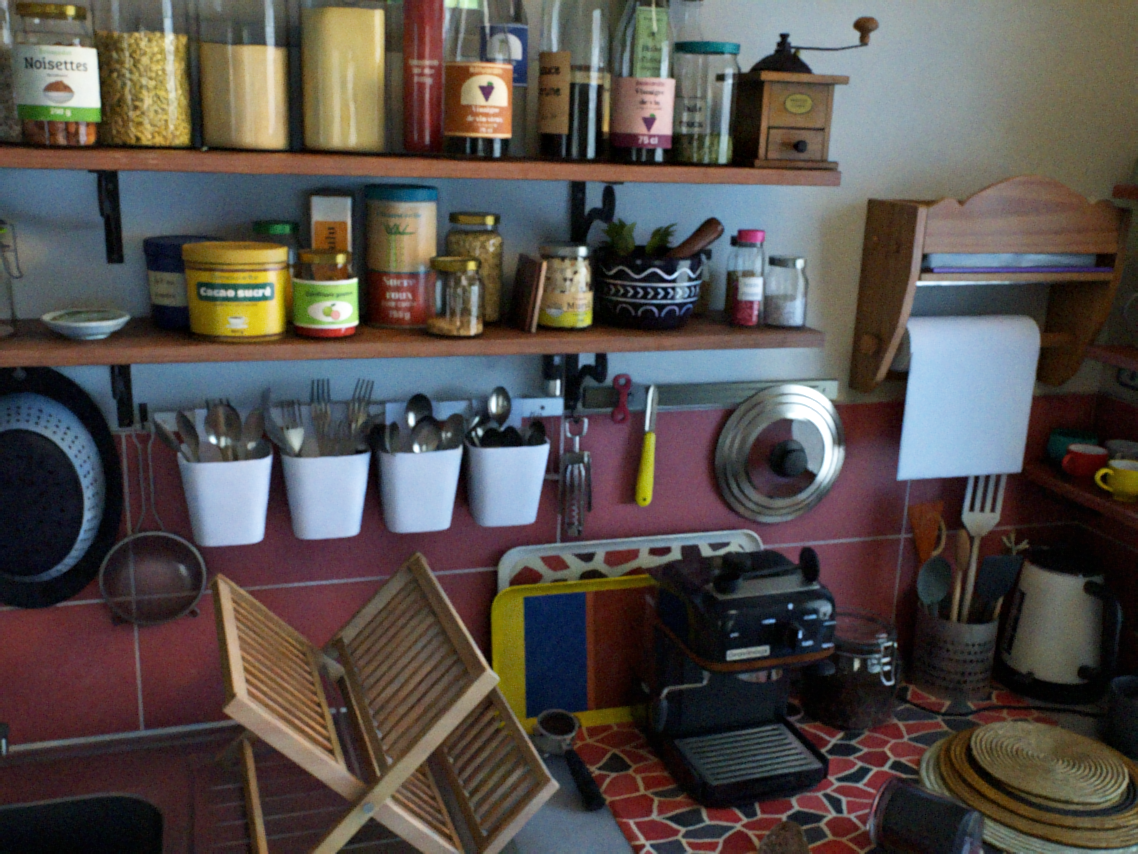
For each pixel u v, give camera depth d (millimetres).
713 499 1780
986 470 1801
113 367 1340
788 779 1532
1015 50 1742
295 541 1600
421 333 1434
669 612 1559
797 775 1545
